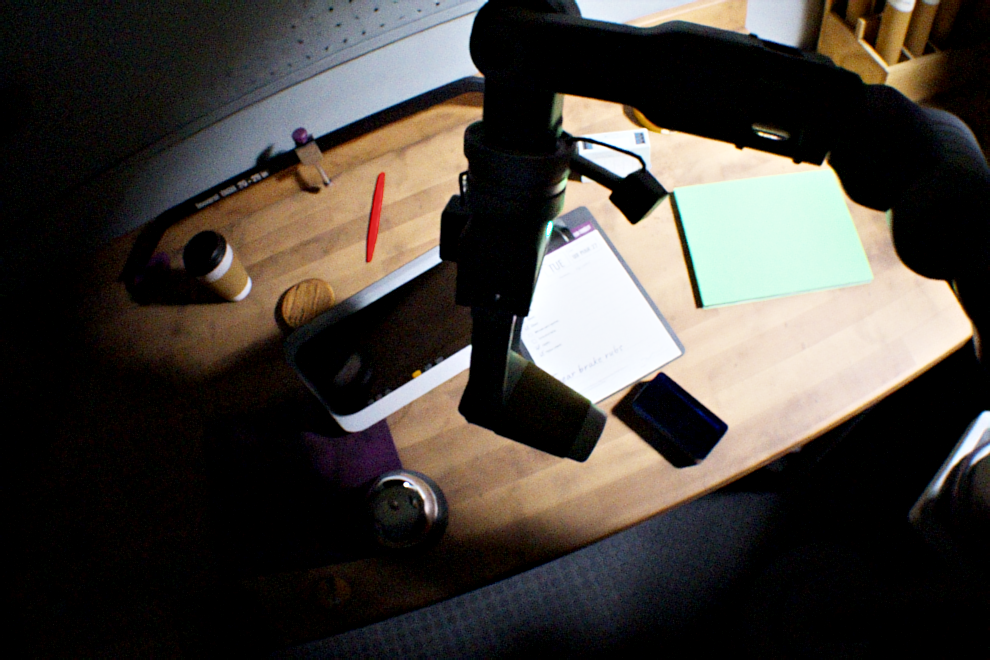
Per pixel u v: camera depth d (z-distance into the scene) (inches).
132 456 31.80
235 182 33.61
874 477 55.55
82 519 30.56
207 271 31.46
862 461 56.61
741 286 29.40
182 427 32.04
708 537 56.99
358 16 30.36
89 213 33.59
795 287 28.82
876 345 27.06
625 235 32.31
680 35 10.80
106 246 35.58
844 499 55.41
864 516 54.09
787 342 28.14
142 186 33.79
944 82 37.02
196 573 28.20
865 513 54.20
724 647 51.77
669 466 26.77
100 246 35.97
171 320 35.39
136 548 29.28
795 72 10.28
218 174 35.39
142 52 26.53
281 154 33.74
